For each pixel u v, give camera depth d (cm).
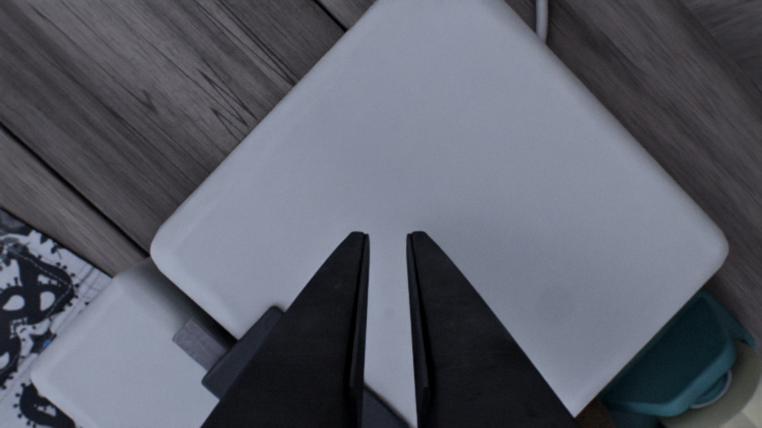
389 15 17.9
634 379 31.5
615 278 19.1
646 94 32.9
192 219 18.0
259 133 18.1
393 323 18.7
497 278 18.8
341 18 31.2
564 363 19.3
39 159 30.8
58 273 30.9
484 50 18.2
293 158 18.0
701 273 19.5
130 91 30.6
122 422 18.9
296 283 18.3
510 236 18.7
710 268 19.5
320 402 8.2
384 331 18.7
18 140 30.7
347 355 9.8
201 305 18.5
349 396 8.8
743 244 34.1
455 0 18.0
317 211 18.2
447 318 10.6
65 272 30.9
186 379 18.9
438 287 12.0
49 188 30.7
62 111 30.5
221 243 18.0
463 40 18.1
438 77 18.1
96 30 30.2
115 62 30.5
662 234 19.1
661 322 19.6
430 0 17.9
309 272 18.3
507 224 18.7
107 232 31.2
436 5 17.9
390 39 17.9
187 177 31.3
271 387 8.5
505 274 18.8
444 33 18.0
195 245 18.0
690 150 33.3
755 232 34.1
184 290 18.4
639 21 32.5
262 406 8.1
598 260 19.0
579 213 18.9
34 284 30.9
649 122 33.0
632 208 19.0
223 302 18.2
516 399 8.2
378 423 18.6
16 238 30.6
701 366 28.5
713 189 33.7
